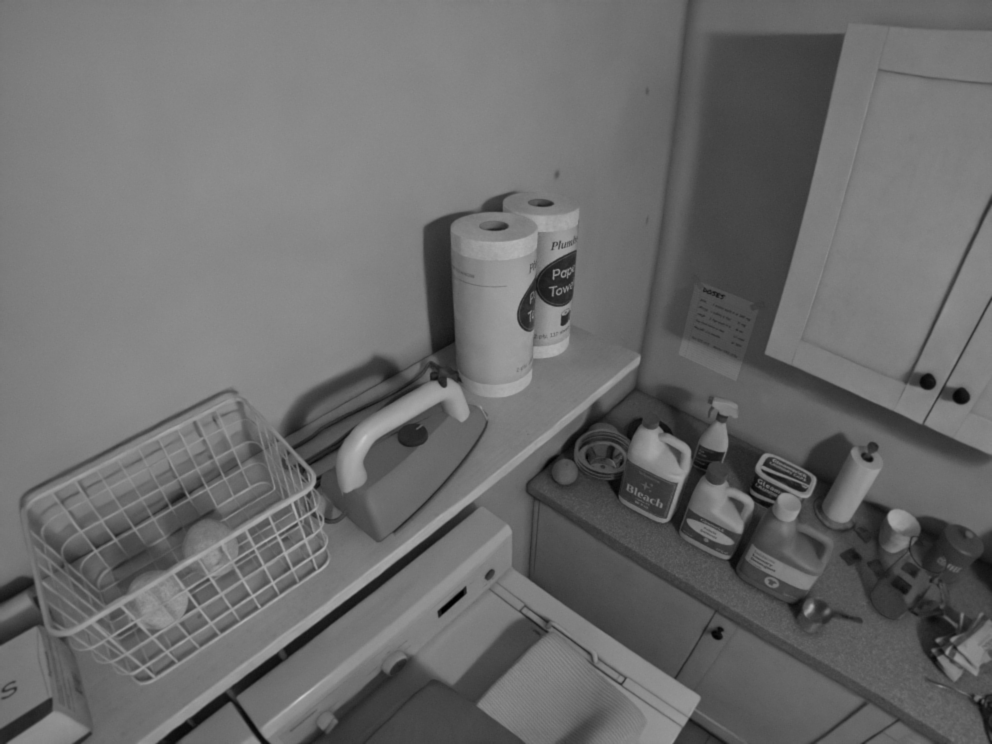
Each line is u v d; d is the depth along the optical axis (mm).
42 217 447
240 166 592
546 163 1043
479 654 1120
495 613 1208
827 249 978
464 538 1192
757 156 1281
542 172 1045
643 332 1797
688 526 1353
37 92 406
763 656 1269
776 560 1169
